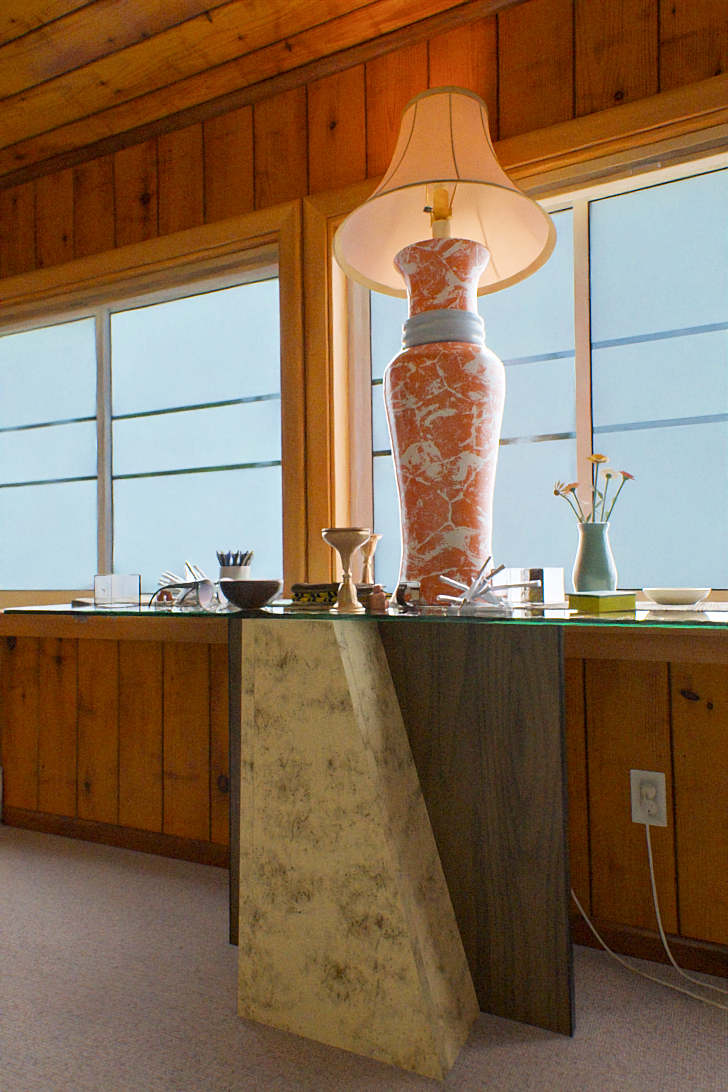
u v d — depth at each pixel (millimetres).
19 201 2529
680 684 1573
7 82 2145
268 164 2075
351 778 1321
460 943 1416
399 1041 1258
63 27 1953
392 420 1604
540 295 1866
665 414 1695
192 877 2029
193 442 2358
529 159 1731
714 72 1571
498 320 1913
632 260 1735
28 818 2436
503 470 1899
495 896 1396
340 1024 1309
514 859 1381
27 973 1572
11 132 2334
